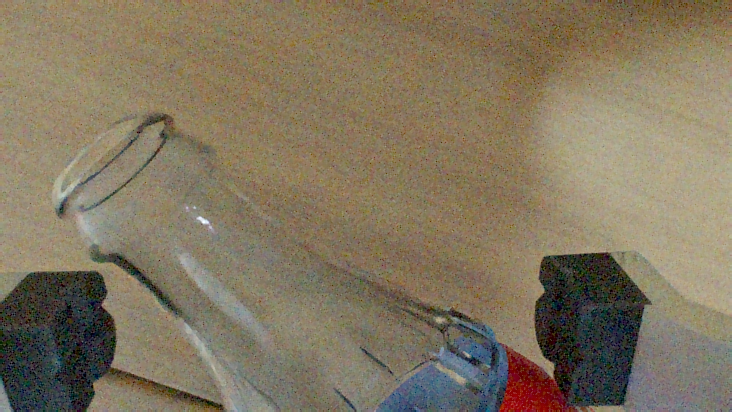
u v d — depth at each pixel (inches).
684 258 6.15
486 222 6.03
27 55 5.79
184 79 5.87
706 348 2.80
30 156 5.78
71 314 3.25
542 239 6.06
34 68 5.79
